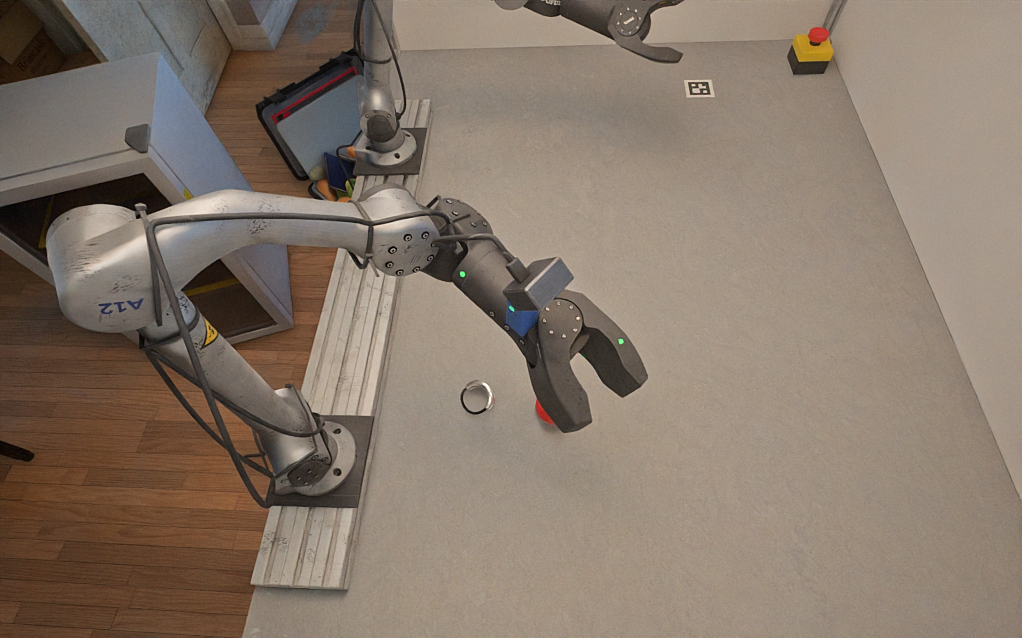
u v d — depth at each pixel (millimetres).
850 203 1017
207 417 1861
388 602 715
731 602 693
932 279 910
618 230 1015
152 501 1722
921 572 699
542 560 731
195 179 1511
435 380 877
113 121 1363
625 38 852
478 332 918
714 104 1180
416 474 800
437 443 823
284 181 2432
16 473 1796
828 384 836
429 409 852
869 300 908
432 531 758
